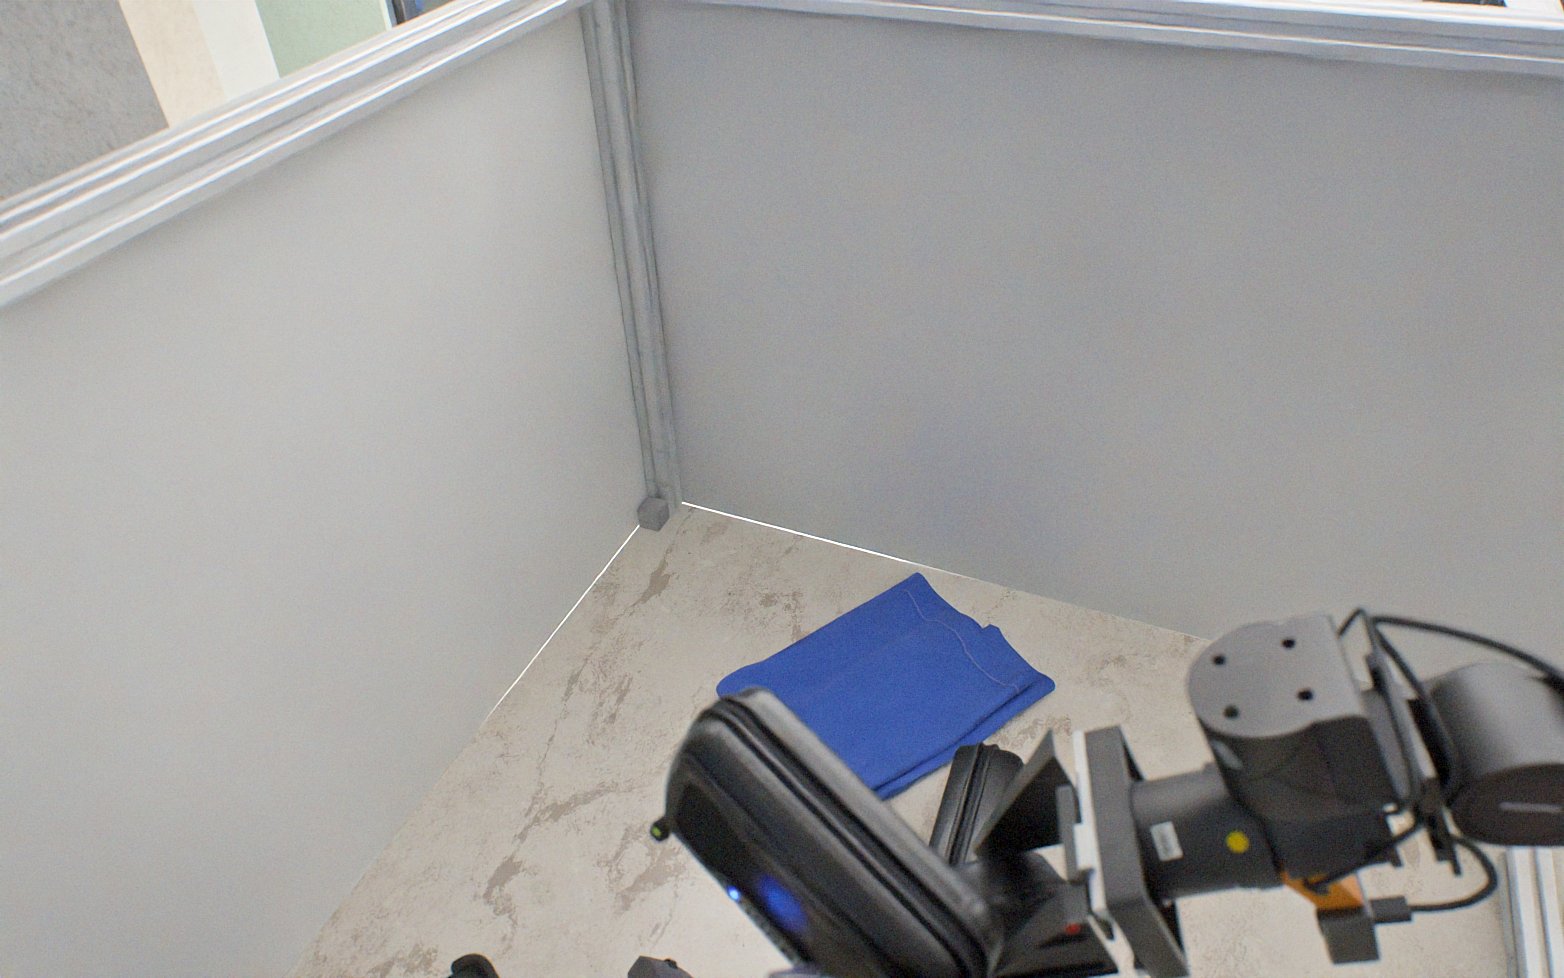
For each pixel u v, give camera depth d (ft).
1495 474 2.828
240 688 2.399
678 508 4.191
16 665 1.892
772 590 3.820
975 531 3.688
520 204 2.939
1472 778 1.393
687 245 3.441
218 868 2.467
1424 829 1.481
